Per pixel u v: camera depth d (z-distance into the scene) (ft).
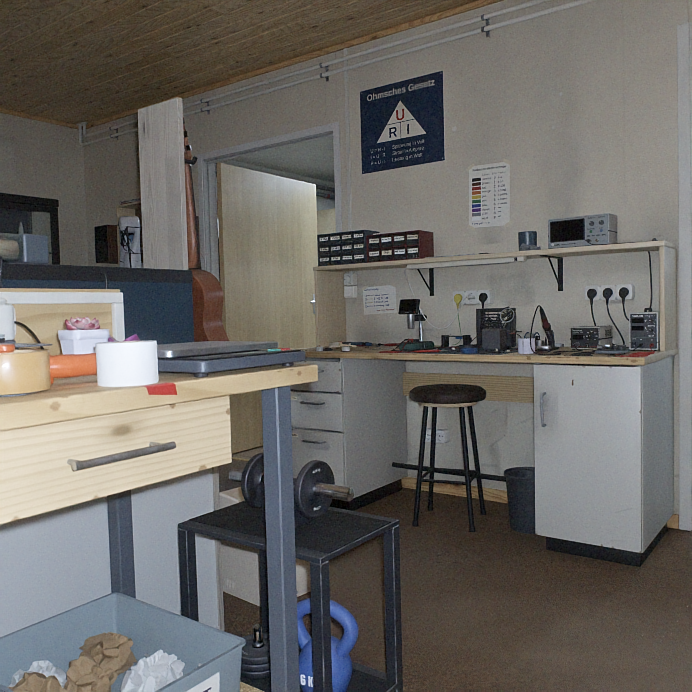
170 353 3.501
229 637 4.213
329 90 12.408
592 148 9.723
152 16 10.813
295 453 10.785
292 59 12.787
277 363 3.829
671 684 5.501
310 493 4.820
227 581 7.517
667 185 9.168
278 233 16.286
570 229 9.363
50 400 2.697
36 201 14.659
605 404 7.915
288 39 11.893
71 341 3.864
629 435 7.775
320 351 10.428
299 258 16.963
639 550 7.775
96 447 2.959
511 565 8.161
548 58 10.022
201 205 14.523
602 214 9.085
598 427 7.977
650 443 8.065
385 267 11.330
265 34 11.649
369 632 6.559
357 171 12.141
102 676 4.096
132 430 3.109
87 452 2.923
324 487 4.809
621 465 7.845
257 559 7.139
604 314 9.752
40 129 16.071
